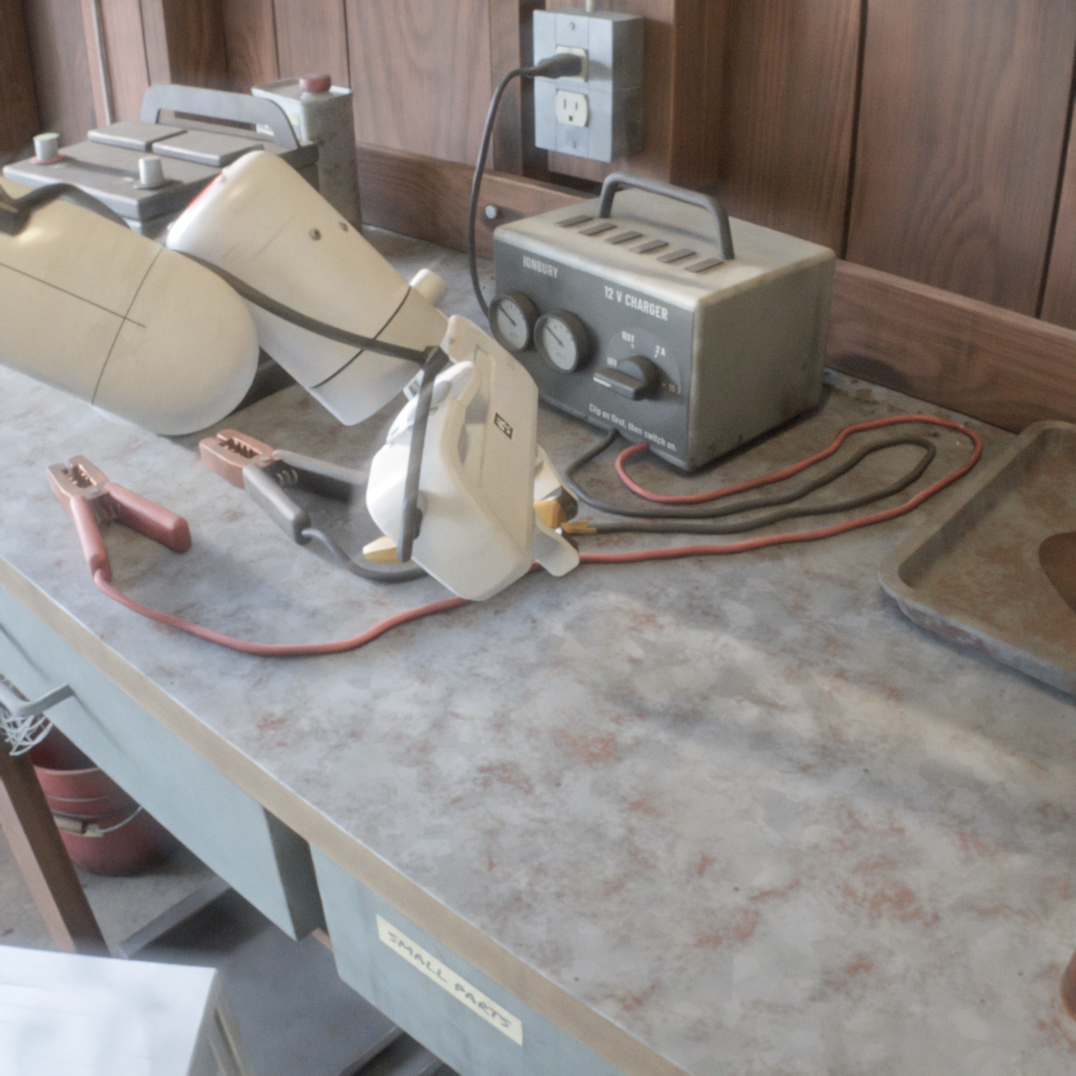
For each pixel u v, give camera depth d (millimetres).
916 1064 435
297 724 612
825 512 773
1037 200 880
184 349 478
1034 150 863
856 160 975
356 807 563
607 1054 481
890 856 530
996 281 937
